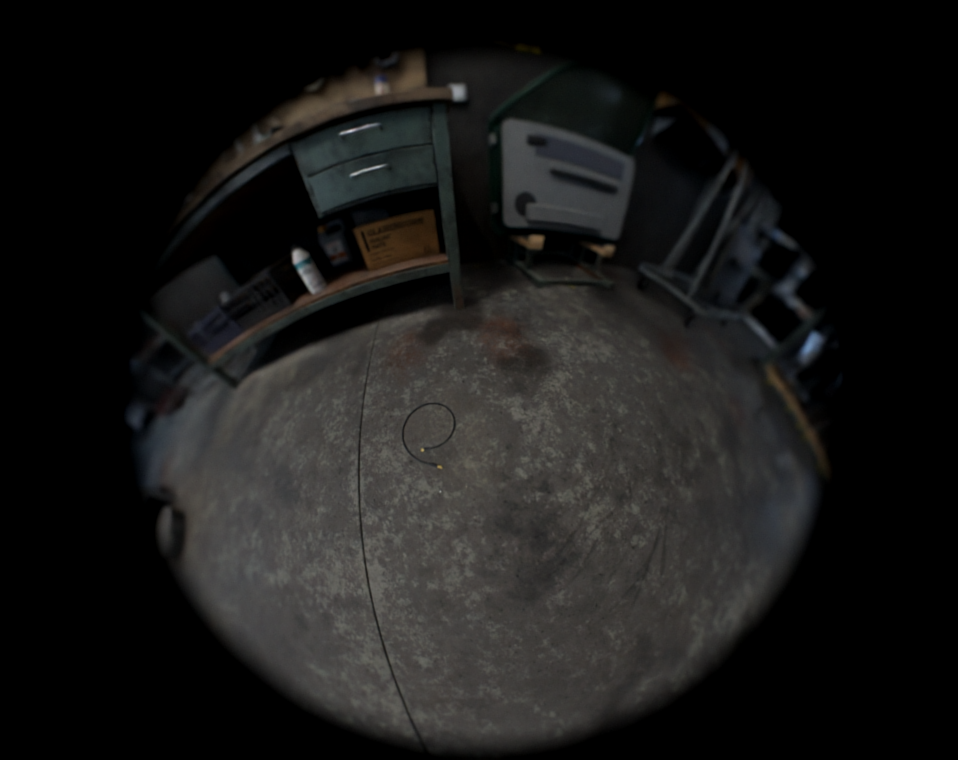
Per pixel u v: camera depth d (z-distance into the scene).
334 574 0.278
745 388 0.567
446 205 0.438
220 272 0.460
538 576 0.301
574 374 0.607
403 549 0.335
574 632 0.214
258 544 0.267
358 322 0.845
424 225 0.559
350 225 0.752
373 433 0.499
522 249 1.234
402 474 0.436
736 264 0.444
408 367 0.638
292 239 0.636
